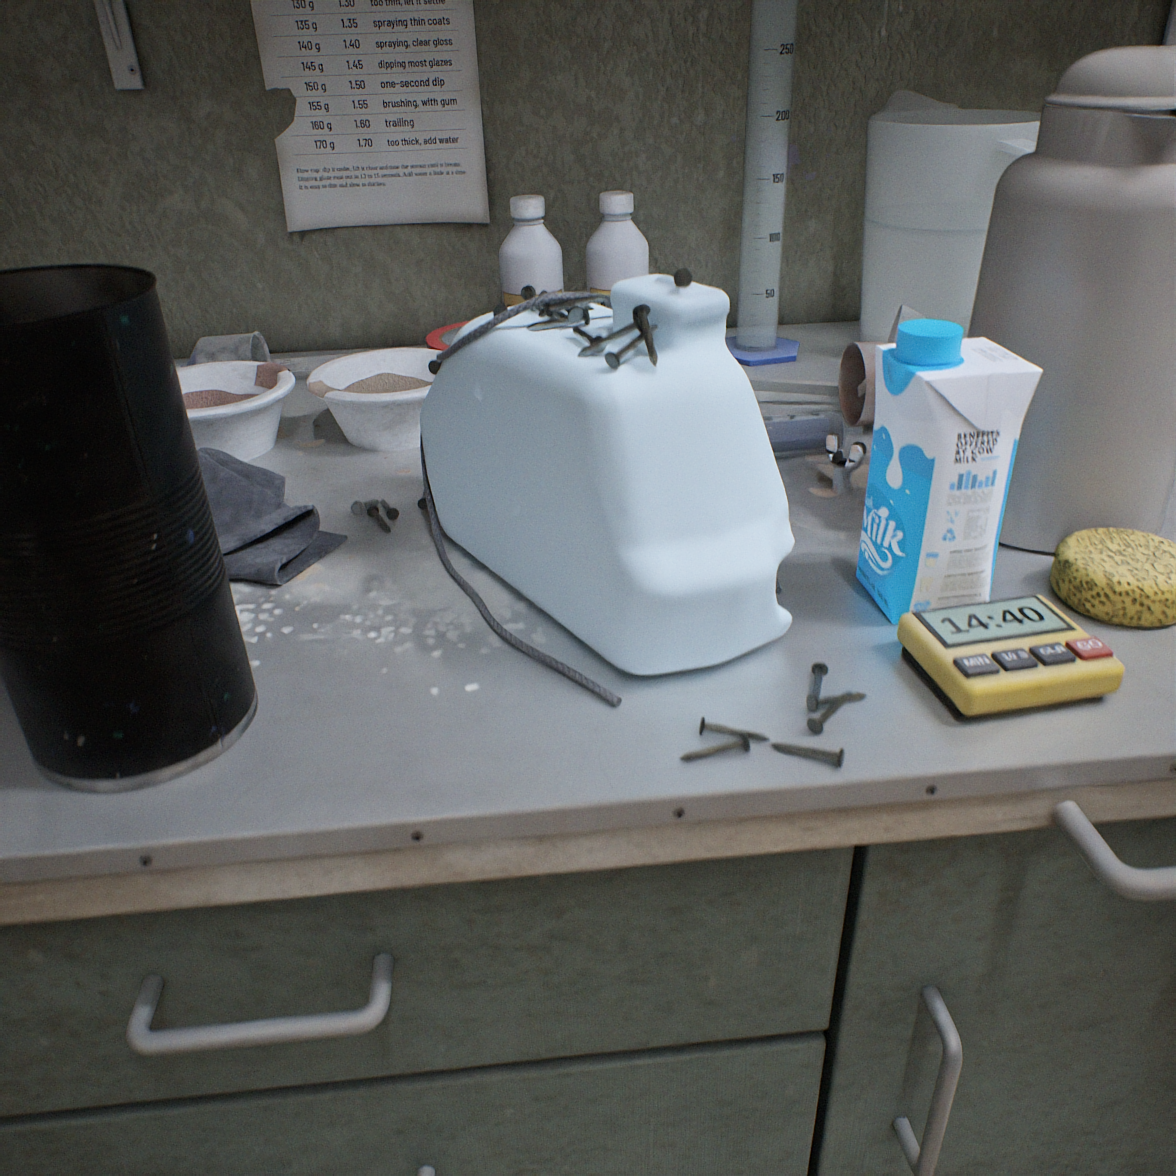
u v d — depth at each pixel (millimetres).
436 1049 519
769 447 462
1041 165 518
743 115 927
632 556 442
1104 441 543
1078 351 525
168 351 387
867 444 738
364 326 991
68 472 356
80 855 397
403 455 746
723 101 920
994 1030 558
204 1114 528
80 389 348
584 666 496
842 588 556
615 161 937
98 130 883
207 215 926
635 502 436
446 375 537
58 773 424
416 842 411
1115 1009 559
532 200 864
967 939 516
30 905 409
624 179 945
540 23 874
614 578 454
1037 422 551
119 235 927
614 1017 520
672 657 465
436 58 879
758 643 487
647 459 431
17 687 404
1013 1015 553
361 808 411
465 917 472
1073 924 518
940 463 470
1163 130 476
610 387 424
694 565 443
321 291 970
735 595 449
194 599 412
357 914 464
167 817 410
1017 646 461
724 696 471
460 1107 547
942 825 437
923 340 458
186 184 911
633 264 887
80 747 412
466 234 957
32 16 835
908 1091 580
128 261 940
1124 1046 578
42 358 337
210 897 416
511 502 519
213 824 406
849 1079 568
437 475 591
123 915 450
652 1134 577
